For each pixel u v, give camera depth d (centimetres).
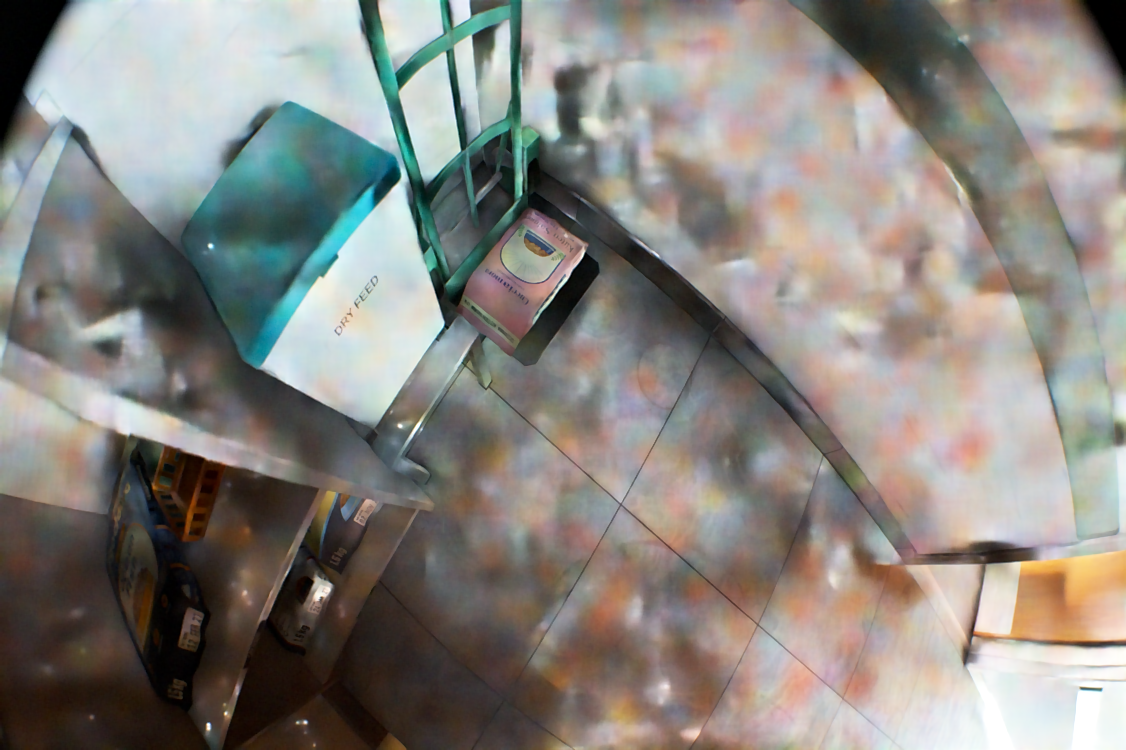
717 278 82.6
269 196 28.5
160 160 19.5
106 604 19.8
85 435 19.7
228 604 31.5
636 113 60.6
